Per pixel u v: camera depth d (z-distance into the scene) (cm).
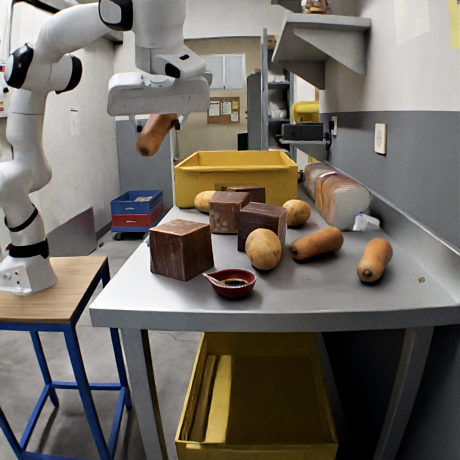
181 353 194.0
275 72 402.2
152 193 419.0
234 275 68.5
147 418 70.9
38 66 80.1
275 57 174.3
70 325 90.4
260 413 109.9
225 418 108.1
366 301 60.9
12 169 92.2
